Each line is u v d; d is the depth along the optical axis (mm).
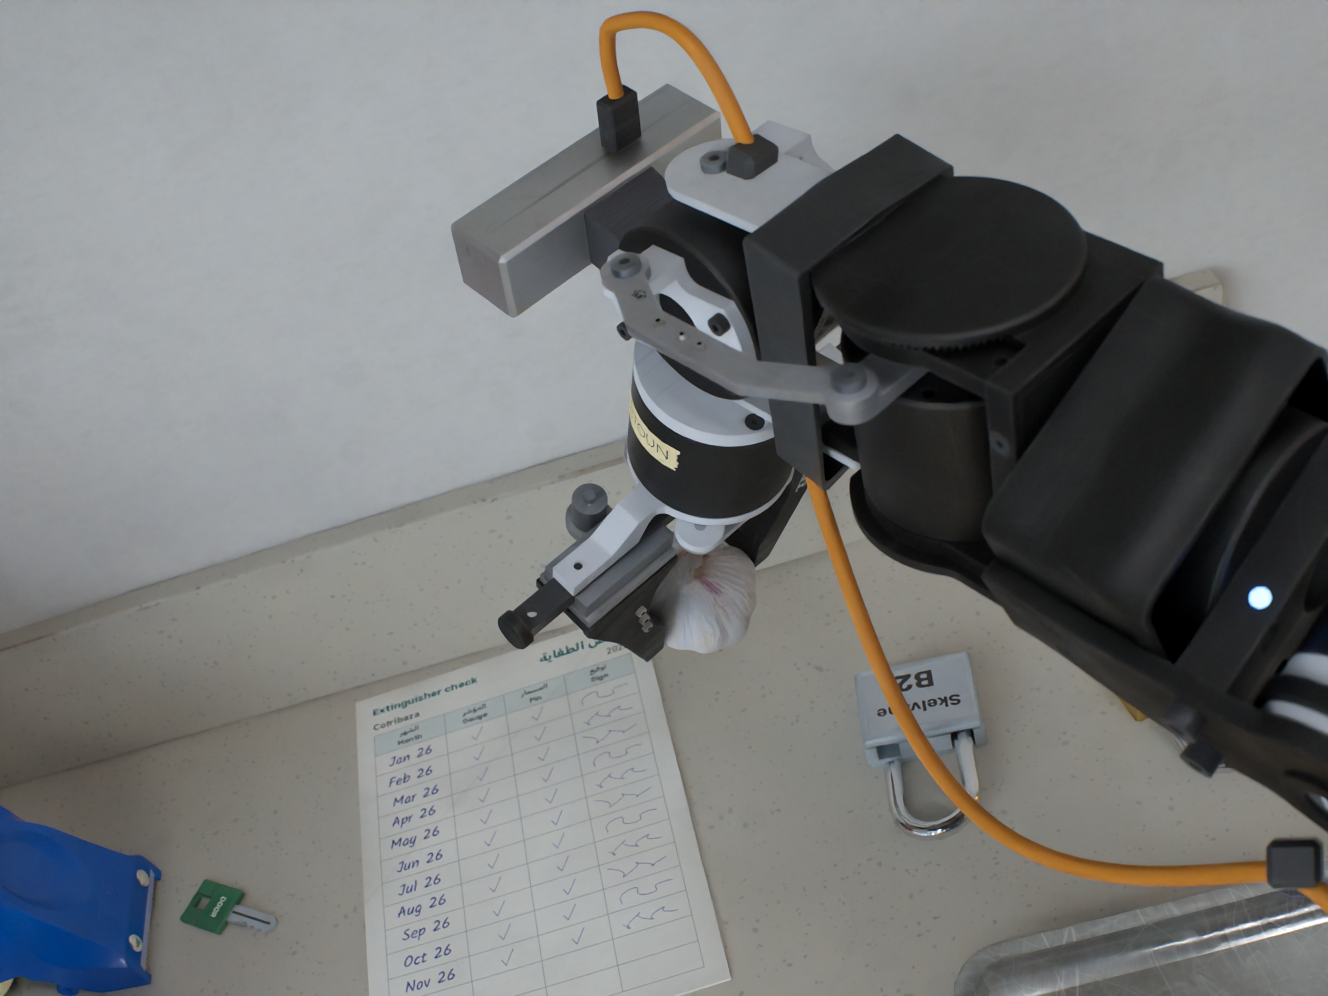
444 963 586
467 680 701
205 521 658
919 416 329
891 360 321
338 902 624
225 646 689
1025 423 304
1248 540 282
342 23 516
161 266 571
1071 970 504
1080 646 305
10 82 509
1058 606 303
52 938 593
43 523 646
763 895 571
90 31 502
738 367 336
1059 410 301
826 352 515
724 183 373
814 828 588
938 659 611
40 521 645
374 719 699
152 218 556
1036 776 576
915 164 349
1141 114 583
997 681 617
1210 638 282
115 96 520
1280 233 631
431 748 675
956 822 559
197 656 690
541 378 633
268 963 609
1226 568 280
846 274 328
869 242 335
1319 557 281
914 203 342
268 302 589
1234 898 493
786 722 632
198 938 629
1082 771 572
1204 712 277
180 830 680
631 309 361
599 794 629
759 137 373
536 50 534
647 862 596
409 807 652
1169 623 300
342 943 607
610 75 411
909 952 535
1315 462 287
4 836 604
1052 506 293
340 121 542
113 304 578
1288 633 289
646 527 484
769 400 391
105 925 610
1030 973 506
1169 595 292
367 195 564
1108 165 598
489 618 699
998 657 626
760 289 349
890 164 350
